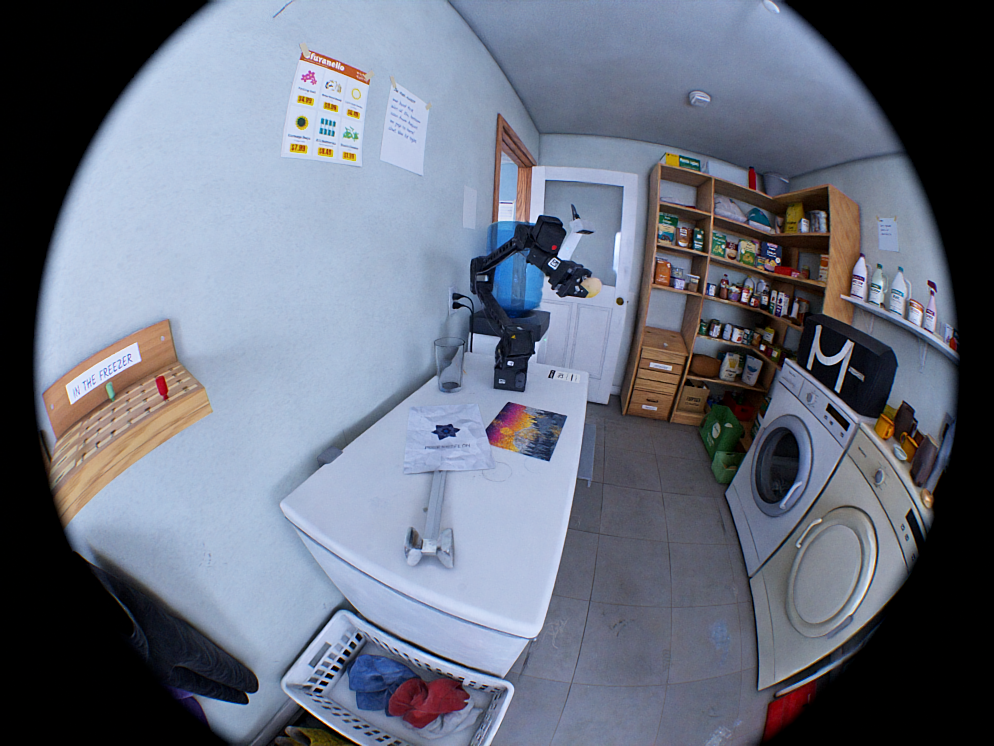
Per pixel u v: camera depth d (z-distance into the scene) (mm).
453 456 600
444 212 987
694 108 1015
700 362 2012
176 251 222
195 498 281
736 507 1198
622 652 663
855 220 537
